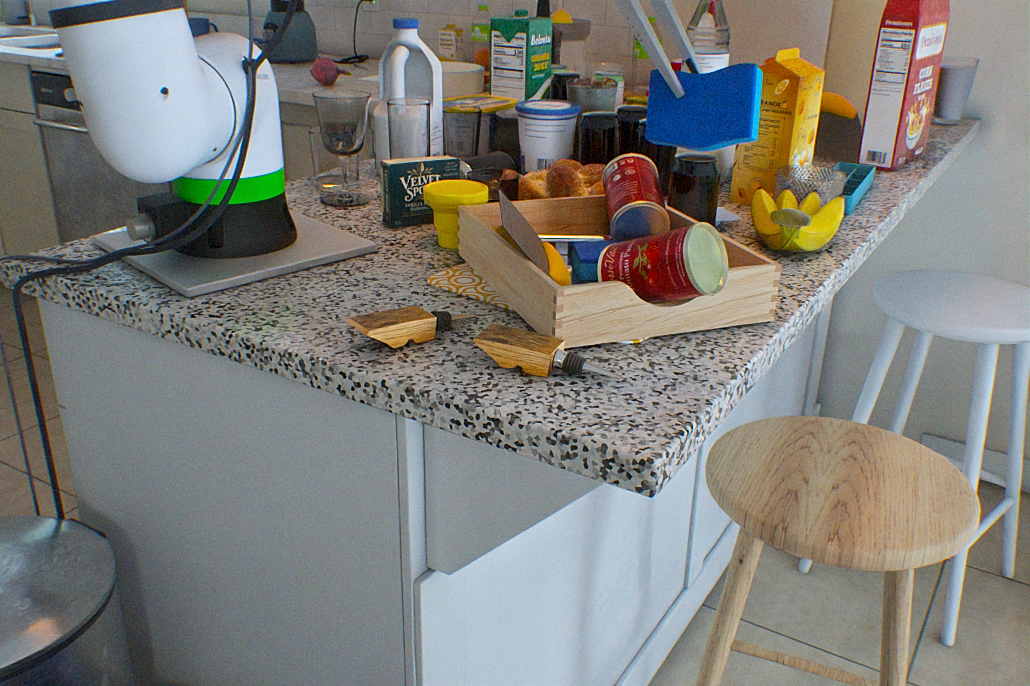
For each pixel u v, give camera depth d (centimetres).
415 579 98.9
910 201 156.5
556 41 231.2
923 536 111.0
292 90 246.7
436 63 154.4
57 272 111.9
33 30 374.3
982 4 213.7
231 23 333.1
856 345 255.0
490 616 116.4
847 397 261.3
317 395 96.4
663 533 170.2
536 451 80.8
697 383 88.0
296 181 155.6
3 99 319.1
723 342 97.0
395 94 152.5
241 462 107.1
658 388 86.9
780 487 120.2
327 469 99.5
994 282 193.7
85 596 108.3
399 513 96.0
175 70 92.8
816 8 232.3
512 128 165.7
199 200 113.5
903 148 170.1
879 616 198.0
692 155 125.9
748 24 242.1
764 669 183.1
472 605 111.6
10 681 100.6
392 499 95.7
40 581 108.2
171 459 114.5
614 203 115.0
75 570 111.0
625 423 80.6
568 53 244.5
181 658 129.4
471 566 109.1
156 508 120.0
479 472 91.4
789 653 187.3
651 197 113.4
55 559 112.0
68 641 104.7
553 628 135.1
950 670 183.8
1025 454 241.3
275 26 288.7
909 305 180.7
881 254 243.6
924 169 171.3
